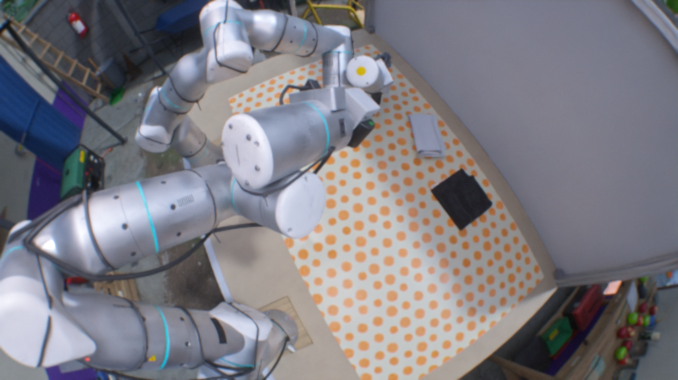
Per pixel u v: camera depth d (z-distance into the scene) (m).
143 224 0.224
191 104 0.507
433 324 0.755
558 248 0.771
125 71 2.451
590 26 0.322
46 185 1.319
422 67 1.111
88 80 2.057
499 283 0.799
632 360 0.496
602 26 0.289
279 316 0.719
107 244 0.183
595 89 0.409
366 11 1.185
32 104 1.103
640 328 0.616
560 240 0.750
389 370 0.697
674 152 0.222
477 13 0.645
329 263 0.835
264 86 1.125
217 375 0.331
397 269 0.828
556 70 0.504
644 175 0.338
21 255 0.085
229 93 1.118
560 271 0.770
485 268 0.822
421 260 0.838
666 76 0.178
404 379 0.683
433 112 1.071
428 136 0.956
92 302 0.156
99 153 1.986
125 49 2.177
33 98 1.110
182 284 1.550
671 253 0.259
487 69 0.763
